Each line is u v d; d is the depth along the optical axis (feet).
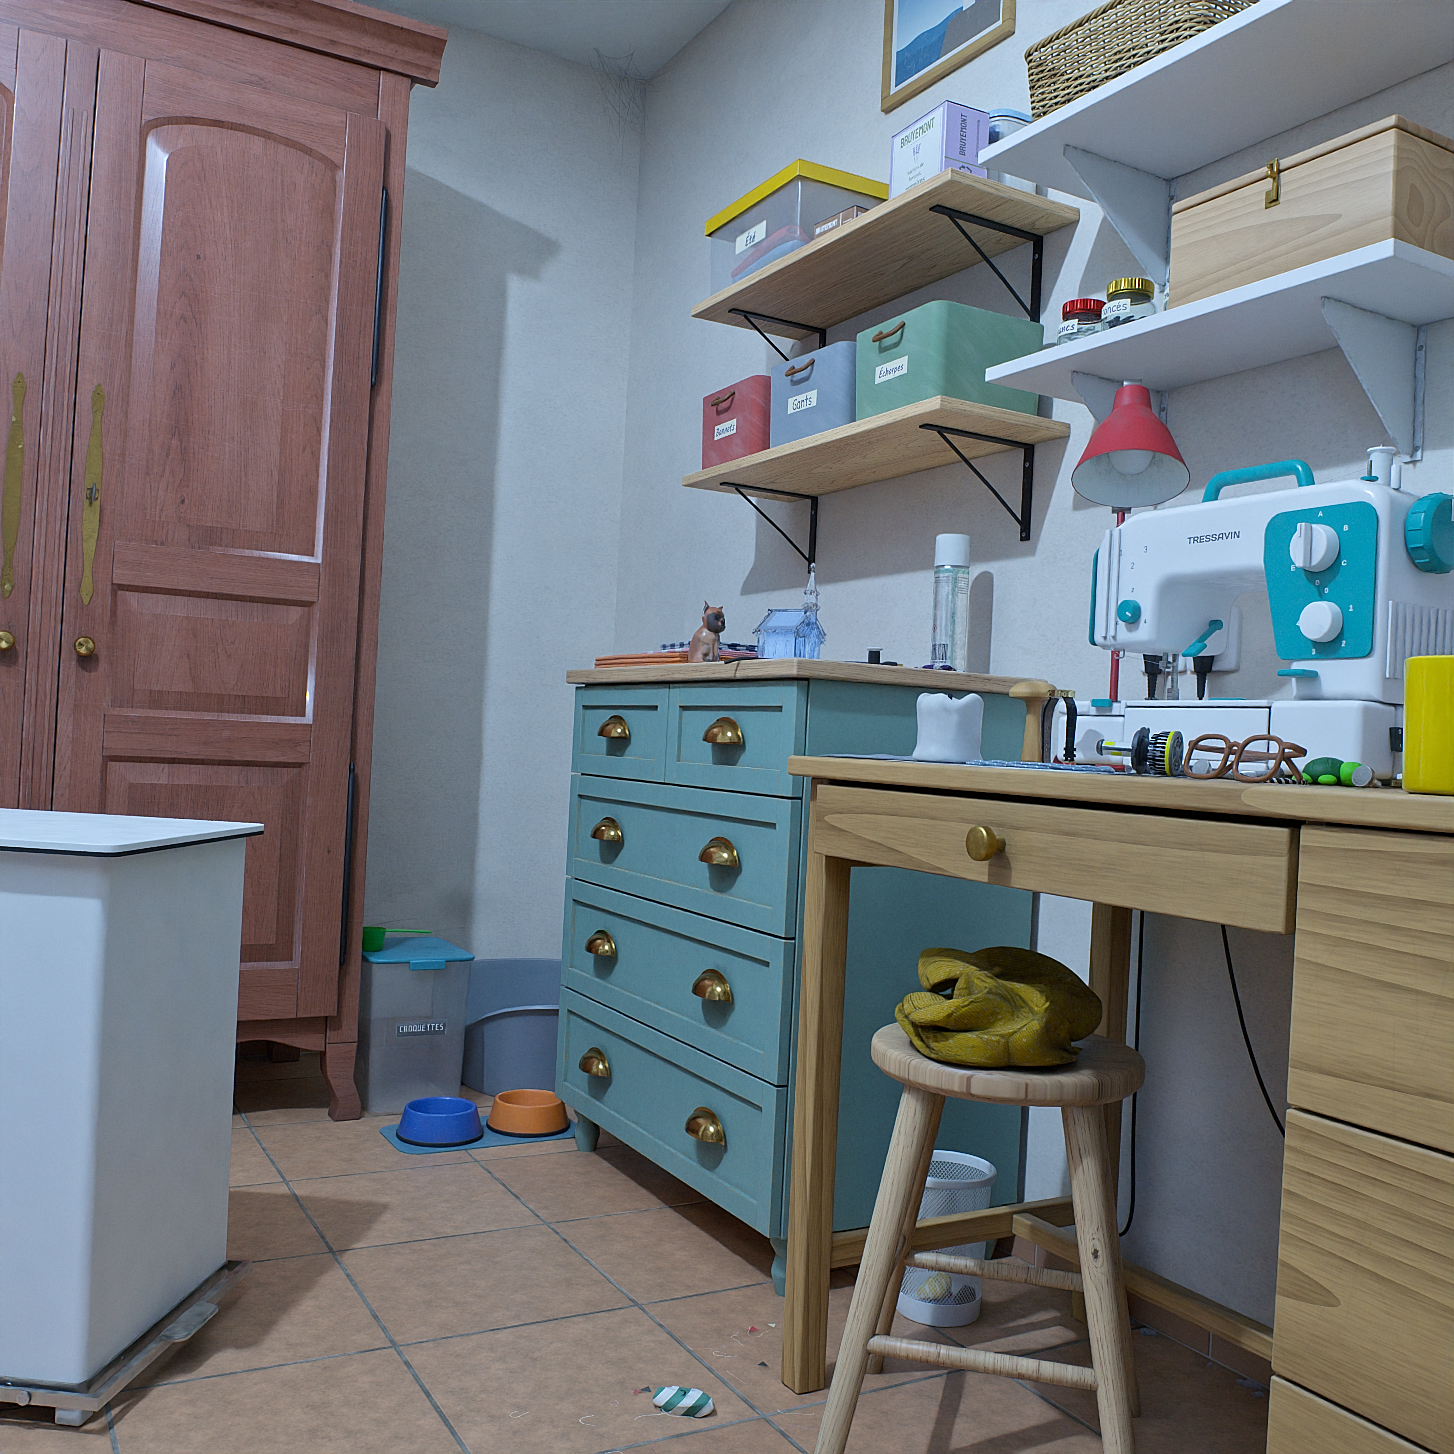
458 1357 5.376
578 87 11.166
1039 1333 5.876
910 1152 4.585
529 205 10.976
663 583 10.644
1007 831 4.234
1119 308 5.832
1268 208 4.912
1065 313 6.210
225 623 8.047
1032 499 6.967
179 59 7.937
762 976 6.222
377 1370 5.227
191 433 7.934
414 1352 5.397
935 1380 5.387
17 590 7.495
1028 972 4.958
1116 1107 6.001
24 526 7.506
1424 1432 2.935
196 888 5.373
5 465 7.450
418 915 10.626
